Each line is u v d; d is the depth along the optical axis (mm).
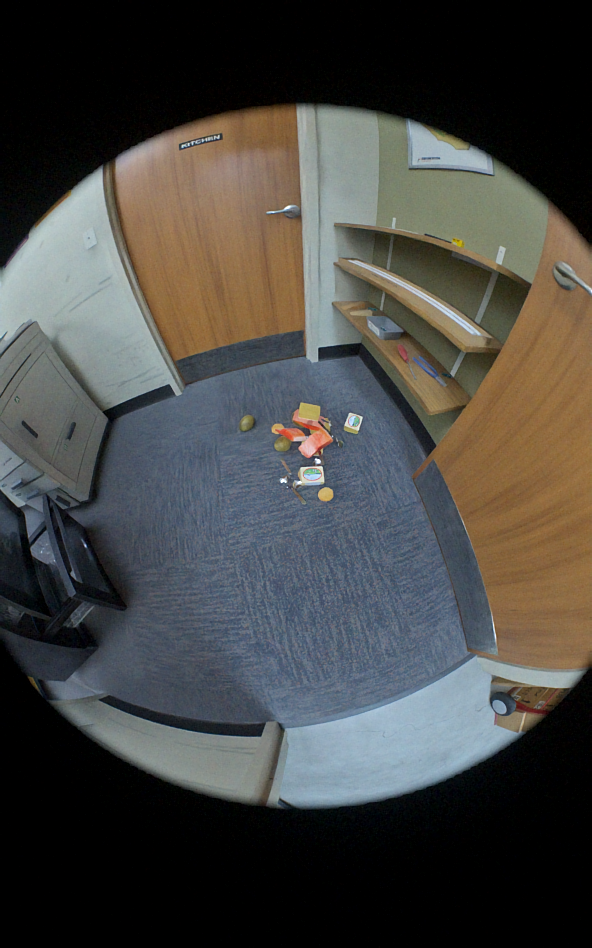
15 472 419
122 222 352
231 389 1318
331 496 934
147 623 630
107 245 386
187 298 888
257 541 852
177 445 1111
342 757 273
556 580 229
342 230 701
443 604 665
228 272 842
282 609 709
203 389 1338
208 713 417
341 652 608
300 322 1230
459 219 298
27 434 447
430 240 315
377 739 328
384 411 1188
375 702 462
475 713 279
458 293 512
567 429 228
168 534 858
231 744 253
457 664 495
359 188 477
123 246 459
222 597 728
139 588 713
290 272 931
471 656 499
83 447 870
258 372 1394
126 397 1178
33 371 452
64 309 502
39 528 510
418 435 1063
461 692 398
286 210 579
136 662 505
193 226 557
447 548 732
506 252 244
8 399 307
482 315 462
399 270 730
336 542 843
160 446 1113
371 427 1131
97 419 1027
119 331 808
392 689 489
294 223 681
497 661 367
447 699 396
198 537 857
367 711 438
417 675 509
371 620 670
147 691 421
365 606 702
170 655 563
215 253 727
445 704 381
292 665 583
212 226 592
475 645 478
